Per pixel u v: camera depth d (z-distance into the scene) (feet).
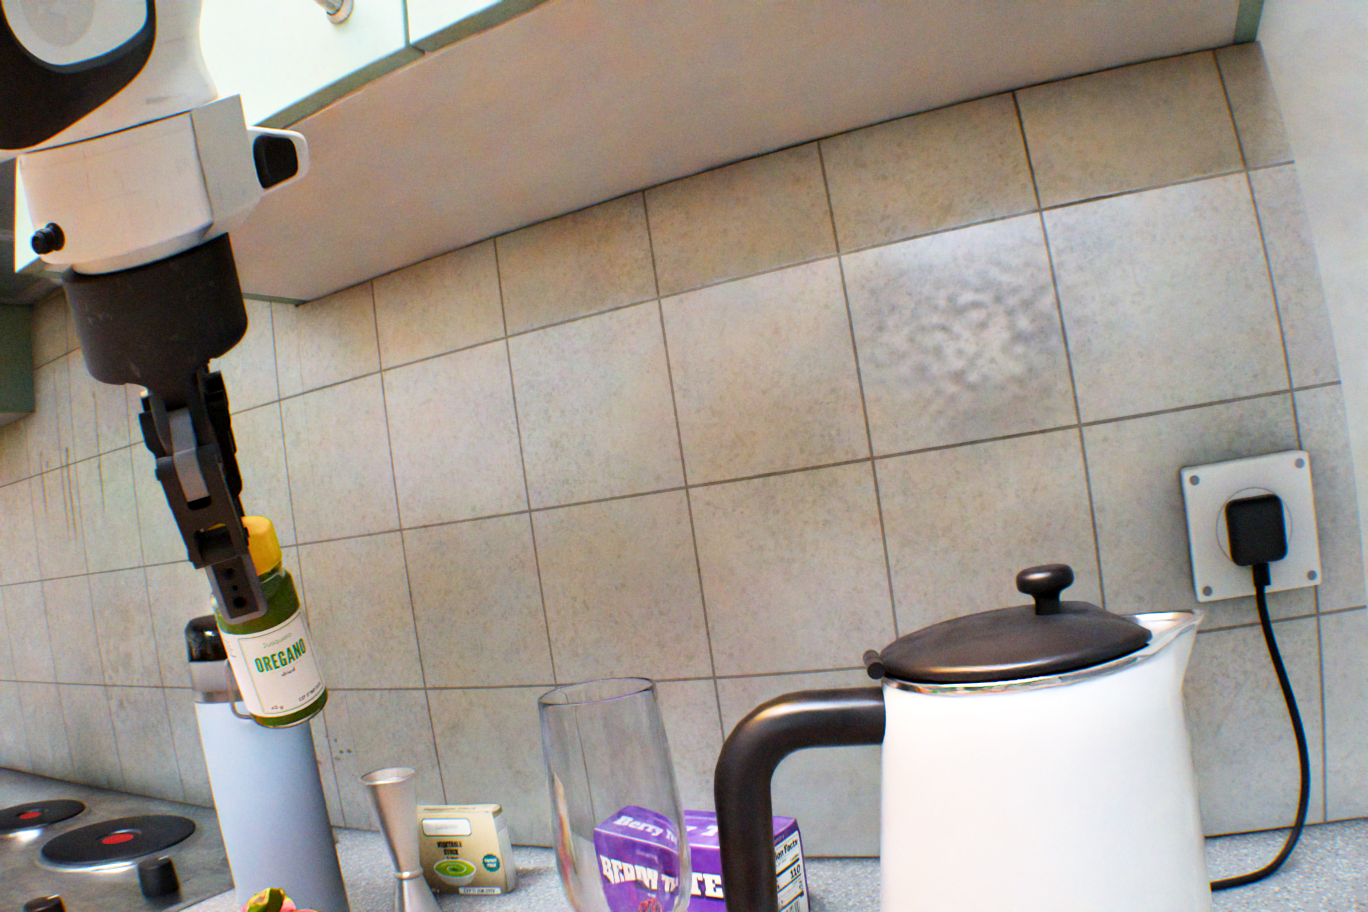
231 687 1.953
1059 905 1.029
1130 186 2.022
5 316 3.930
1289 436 1.881
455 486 2.864
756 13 1.645
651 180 2.514
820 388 2.365
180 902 2.389
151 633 3.614
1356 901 1.467
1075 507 2.101
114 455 3.702
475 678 2.851
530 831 2.781
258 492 3.267
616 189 2.545
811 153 2.358
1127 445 2.046
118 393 3.680
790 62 1.878
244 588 1.364
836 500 2.353
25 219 2.188
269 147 1.300
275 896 1.643
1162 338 2.005
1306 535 1.744
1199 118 1.941
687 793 2.547
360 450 3.035
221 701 1.987
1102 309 2.063
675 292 2.531
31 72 0.768
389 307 2.970
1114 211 2.041
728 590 2.483
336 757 3.137
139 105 1.034
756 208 2.426
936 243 2.228
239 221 1.256
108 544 3.744
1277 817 1.881
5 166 2.551
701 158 2.396
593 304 2.641
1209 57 1.919
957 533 2.224
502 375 2.779
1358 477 1.830
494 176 2.295
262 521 1.482
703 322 2.498
